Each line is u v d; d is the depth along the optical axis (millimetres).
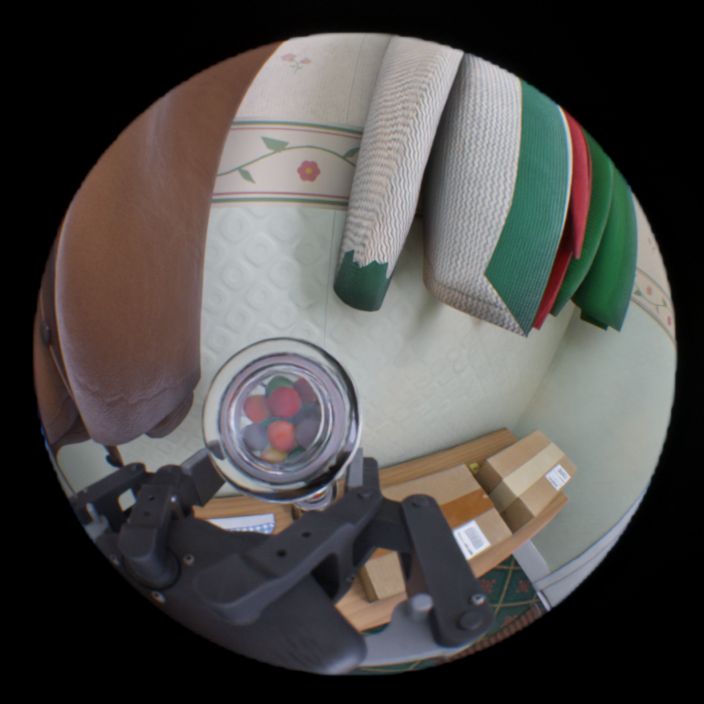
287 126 186
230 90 112
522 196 144
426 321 376
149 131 72
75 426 145
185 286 155
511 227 159
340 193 243
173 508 64
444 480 432
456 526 349
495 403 602
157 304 128
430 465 542
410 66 111
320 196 239
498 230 165
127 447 303
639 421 333
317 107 181
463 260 192
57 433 84
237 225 226
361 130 209
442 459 558
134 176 79
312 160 215
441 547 54
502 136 128
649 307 298
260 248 247
